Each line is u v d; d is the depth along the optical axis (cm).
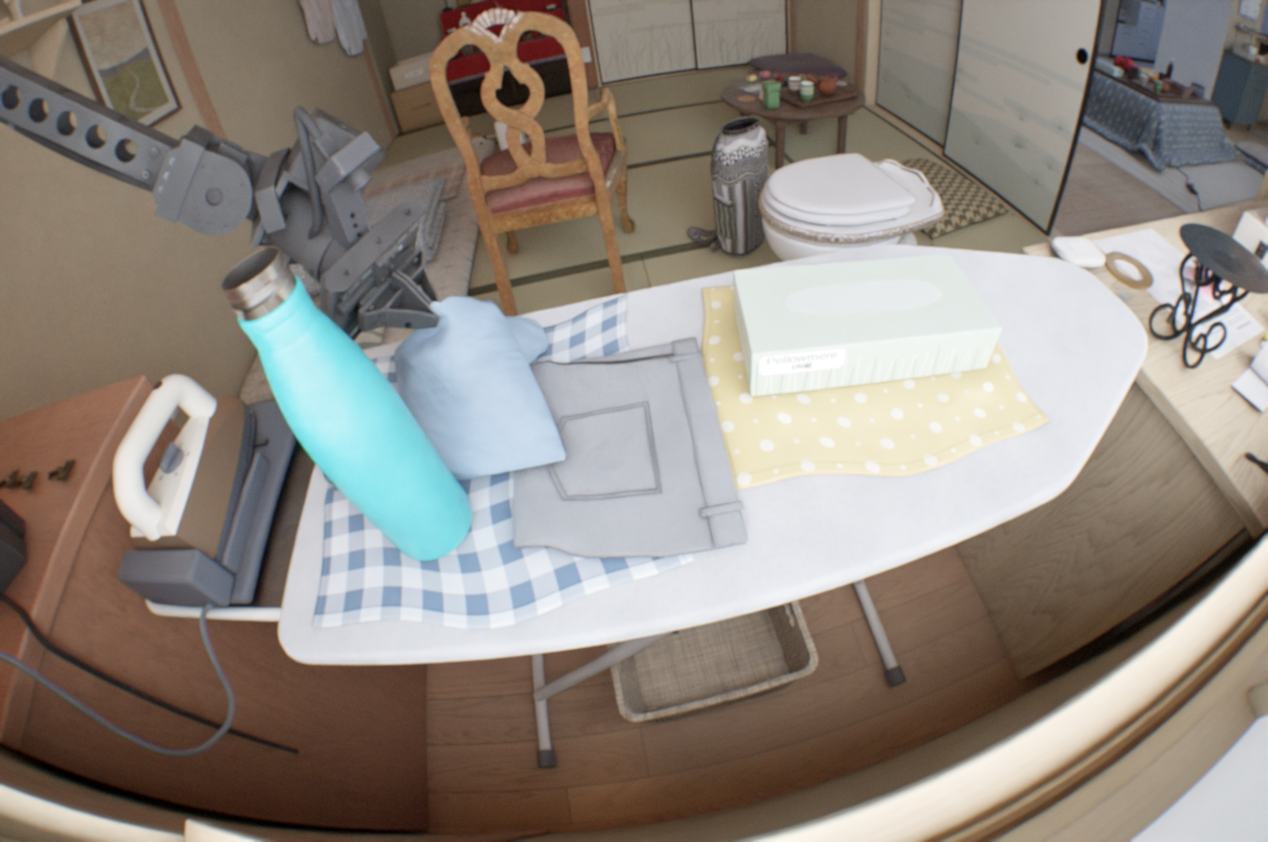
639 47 394.5
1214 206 199.2
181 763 30.0
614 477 38.8
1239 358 45.4
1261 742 7.1
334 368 24.9
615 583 33.3
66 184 89.4
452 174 279.7
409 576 34.5
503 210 161.7
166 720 31.2
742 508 35.6
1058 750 15.5
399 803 65.0
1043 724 16.7
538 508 36.8
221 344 164.4
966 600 94.4
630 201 243.1
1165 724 12.9
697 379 45.0
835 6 313.9
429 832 68.4
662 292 56.8
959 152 238.0
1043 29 155.5
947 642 88.6
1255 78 258.1
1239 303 52.7
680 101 351.5
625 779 77.9
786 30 398.5
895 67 282.0
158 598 30.7
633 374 46.5
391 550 36.3
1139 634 45.8
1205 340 42.7
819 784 70.3
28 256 75.4
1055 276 51.3
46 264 82.3
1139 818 8.8
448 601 32.9
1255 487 32.5
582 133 142.0
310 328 23.8
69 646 23.5
